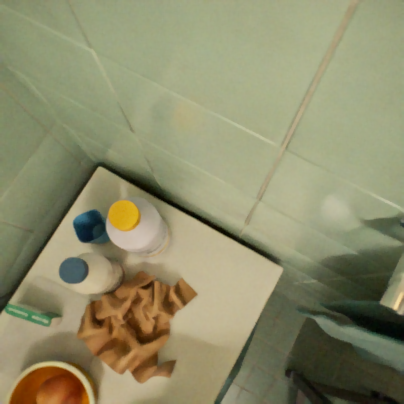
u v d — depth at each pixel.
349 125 0.261
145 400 0.827
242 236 0.888
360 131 0.261
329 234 0.515
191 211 0.946
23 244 0.930
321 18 0.191
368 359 0.746
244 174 0.474
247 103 0.308
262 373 1.624
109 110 0.528
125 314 0.825
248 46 0.241
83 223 0.859
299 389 1.419
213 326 0.860
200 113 0.375
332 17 0.187
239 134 0.372
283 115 0.295
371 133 0.257
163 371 0.826
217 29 0.242
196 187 0.677
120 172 0.975
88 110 0.588
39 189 0.872
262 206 0.564
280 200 0.492
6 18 0.416
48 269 0.894
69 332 0.859
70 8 0.320
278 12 0.202
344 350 1.640
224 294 0.875
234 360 0.843
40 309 0.857
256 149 0.384
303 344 1.648
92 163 1.049
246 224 0.751
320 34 0.201
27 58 0.508
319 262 0.707
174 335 0.856
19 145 0.731
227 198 0.631
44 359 0.847
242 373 1.625
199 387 0.831
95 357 0.848
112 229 0.695
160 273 0.888
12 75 0.627
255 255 0.894
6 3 0.379
